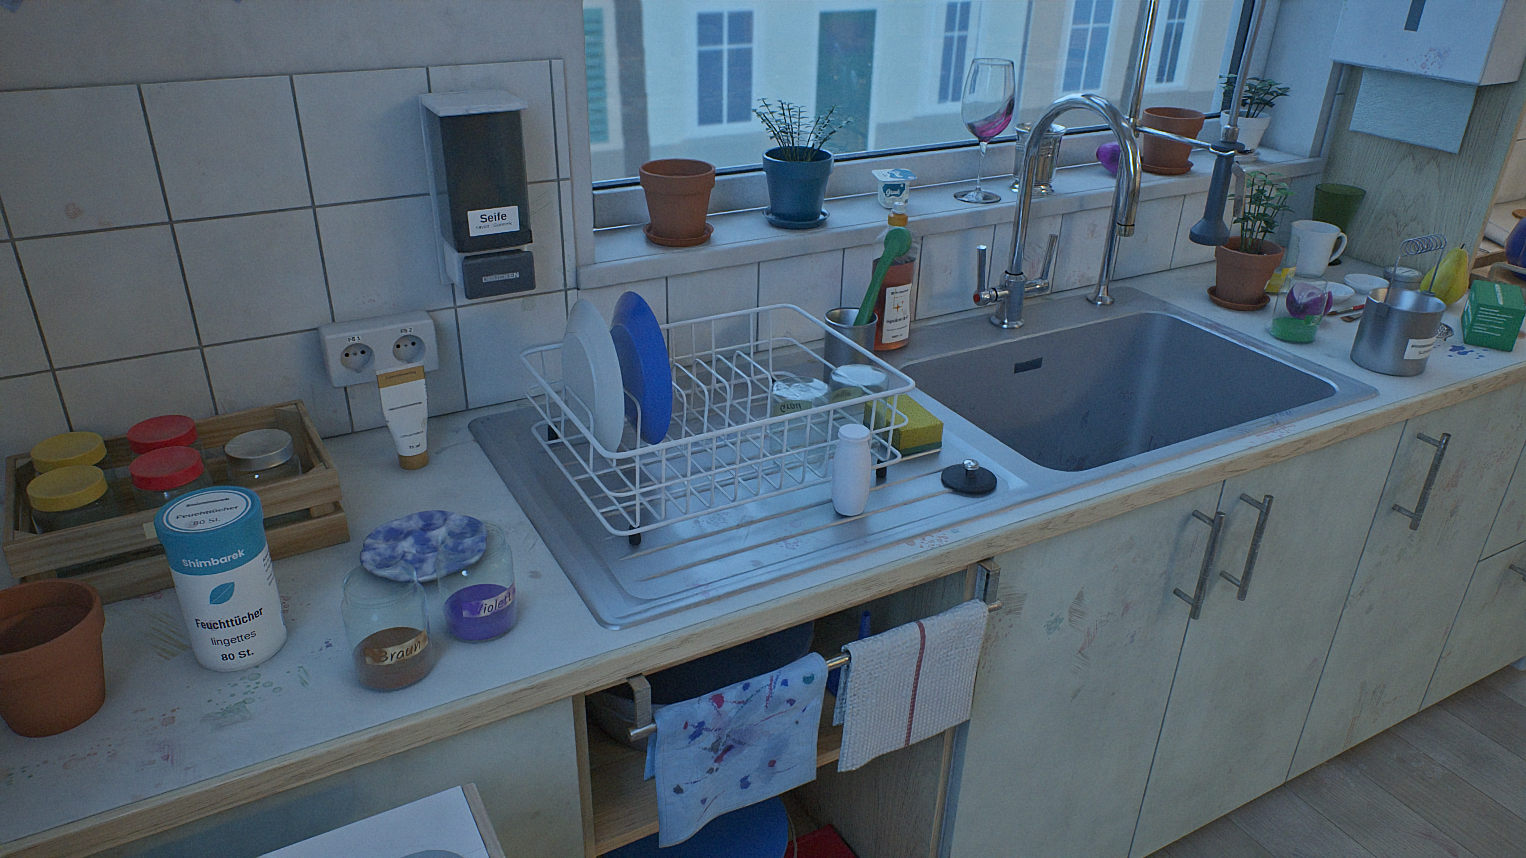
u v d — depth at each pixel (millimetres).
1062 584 1358
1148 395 1904
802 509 1259
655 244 1547
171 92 1141
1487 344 1733
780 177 1584
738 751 1112
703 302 1572
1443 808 2049
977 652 1241
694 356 1464
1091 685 1493
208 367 1275
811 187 1594
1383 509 1698
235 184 1207
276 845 944
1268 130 2188
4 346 1163
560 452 1371
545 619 1060
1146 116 1955
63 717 903
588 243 1453
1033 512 1257
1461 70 1782
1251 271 1824
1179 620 1535
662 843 1107
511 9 1280
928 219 1697
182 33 1130
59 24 1076
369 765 957
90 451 1111
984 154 1902
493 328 1430
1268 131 2188
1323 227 2039
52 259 1152
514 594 1034
